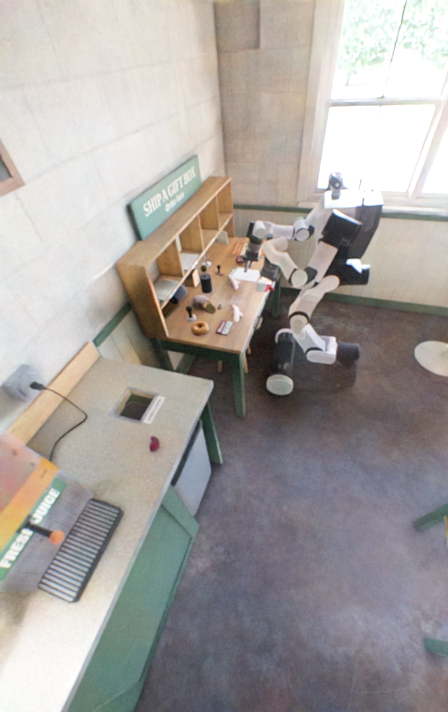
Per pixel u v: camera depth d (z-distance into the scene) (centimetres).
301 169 223.6
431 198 218.3
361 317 282.3
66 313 116.7
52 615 75.0
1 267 90.0
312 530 164.4
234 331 167.1
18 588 71.2
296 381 219.6
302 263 281.0
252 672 129.0
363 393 223.7
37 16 85.9
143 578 101.3
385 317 280.3
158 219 159.1
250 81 195.9
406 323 273.0
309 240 262.4
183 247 193.1
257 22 175.2
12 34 80.9
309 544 160.0
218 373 245.7
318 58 177.9
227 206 227.3
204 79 182.3
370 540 159.5
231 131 220.0
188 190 184.0
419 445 193.7
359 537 160.8
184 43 155.7
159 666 132.0
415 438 197.1
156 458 101.7
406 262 251.3
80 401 120.3
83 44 101.3
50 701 65.0
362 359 246.6
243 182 244.0
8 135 84.8
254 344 266.2
